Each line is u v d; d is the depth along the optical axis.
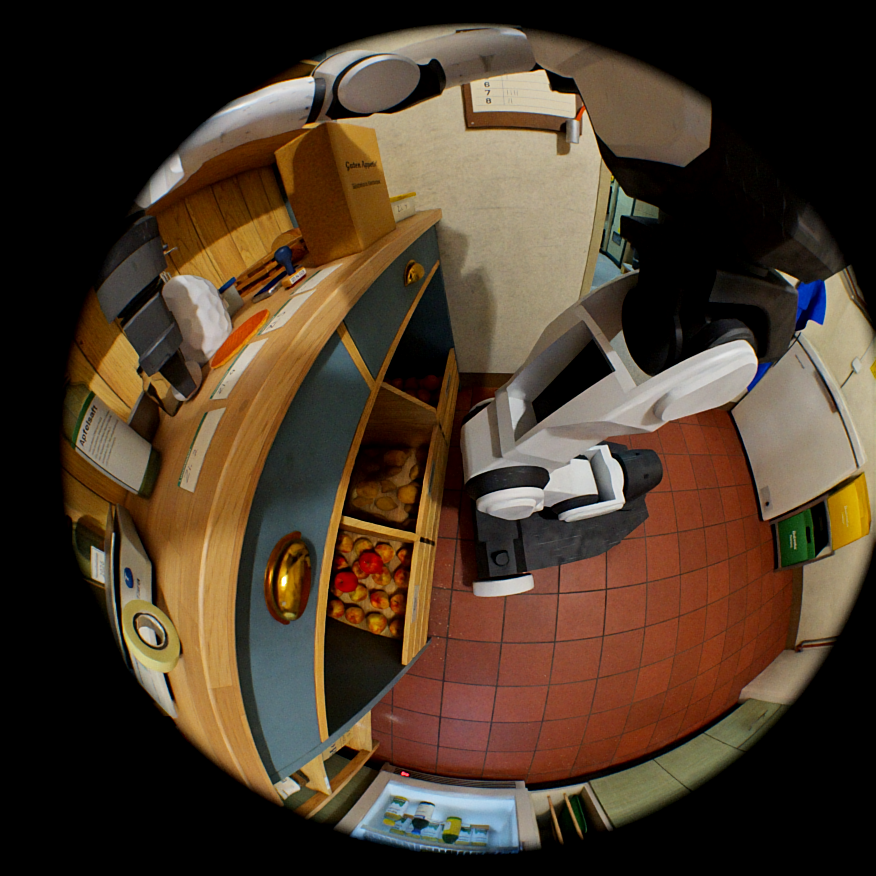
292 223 0.417
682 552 0.722
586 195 0.388
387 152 0.297
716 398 0.154
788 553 0.393
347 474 0.289
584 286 0.669
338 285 0.200
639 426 0.207
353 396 0.295
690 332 0.142
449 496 0.958
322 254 0.260
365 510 0.839
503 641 0.662
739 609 0.470
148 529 0.068
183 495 0.088
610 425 0.210
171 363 0.096
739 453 0.892
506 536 0.688
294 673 0.119
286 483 0.180
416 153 0.314
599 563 0.771
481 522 0.715
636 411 0.181
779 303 0.062
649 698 0.396
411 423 0.786
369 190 0.221
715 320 0.120
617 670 0.525
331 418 0.251
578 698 0.488
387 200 0.280
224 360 0.162
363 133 0.126
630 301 0.195
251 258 0.338
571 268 0.623
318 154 0.106
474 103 0.162
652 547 0.764
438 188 0.424
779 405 0.557
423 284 0.521
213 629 0.053
